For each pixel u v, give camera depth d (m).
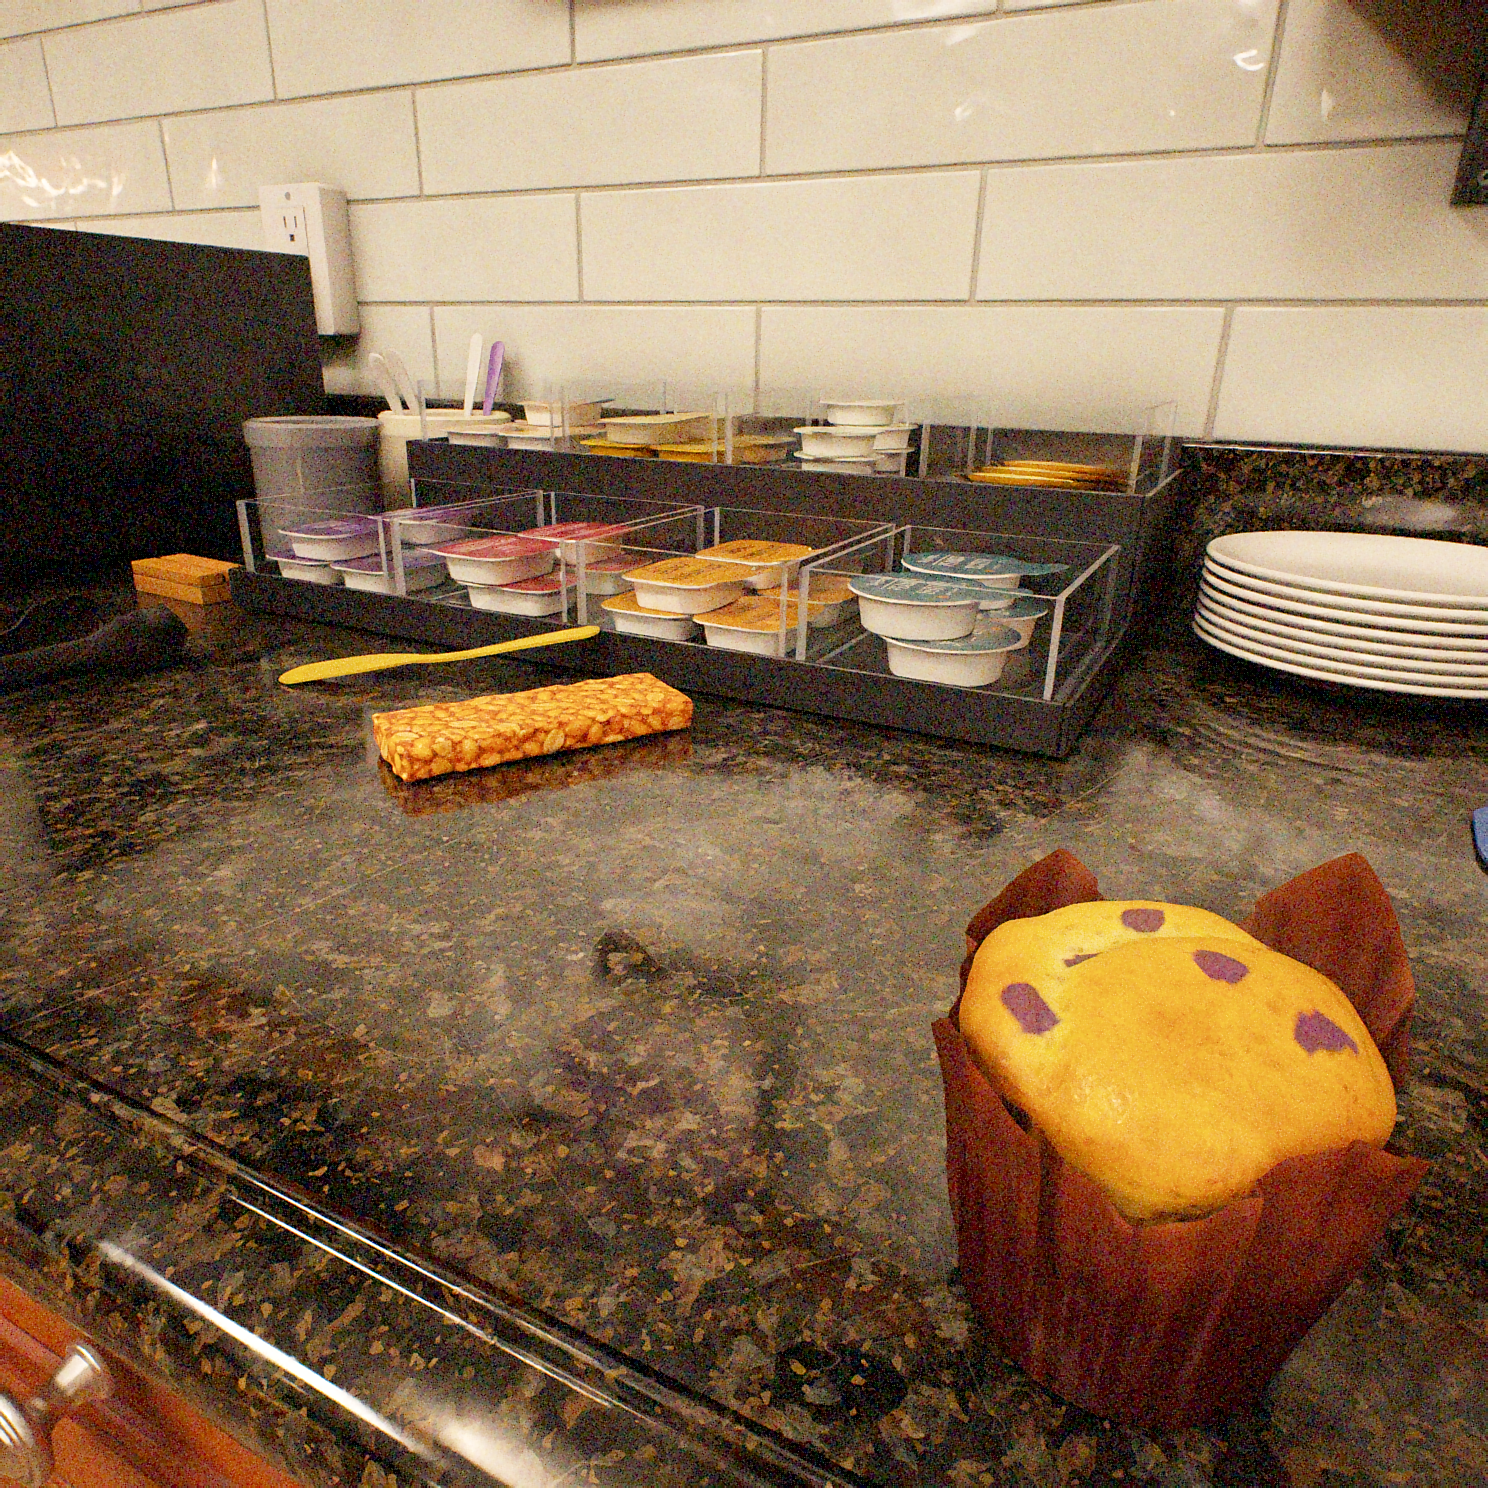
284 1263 0.182
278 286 0.756
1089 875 0.184
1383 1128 0.132
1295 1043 0.136
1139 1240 0.131
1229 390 0.611
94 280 0.643
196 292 0.702
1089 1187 0.132
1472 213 0.536
